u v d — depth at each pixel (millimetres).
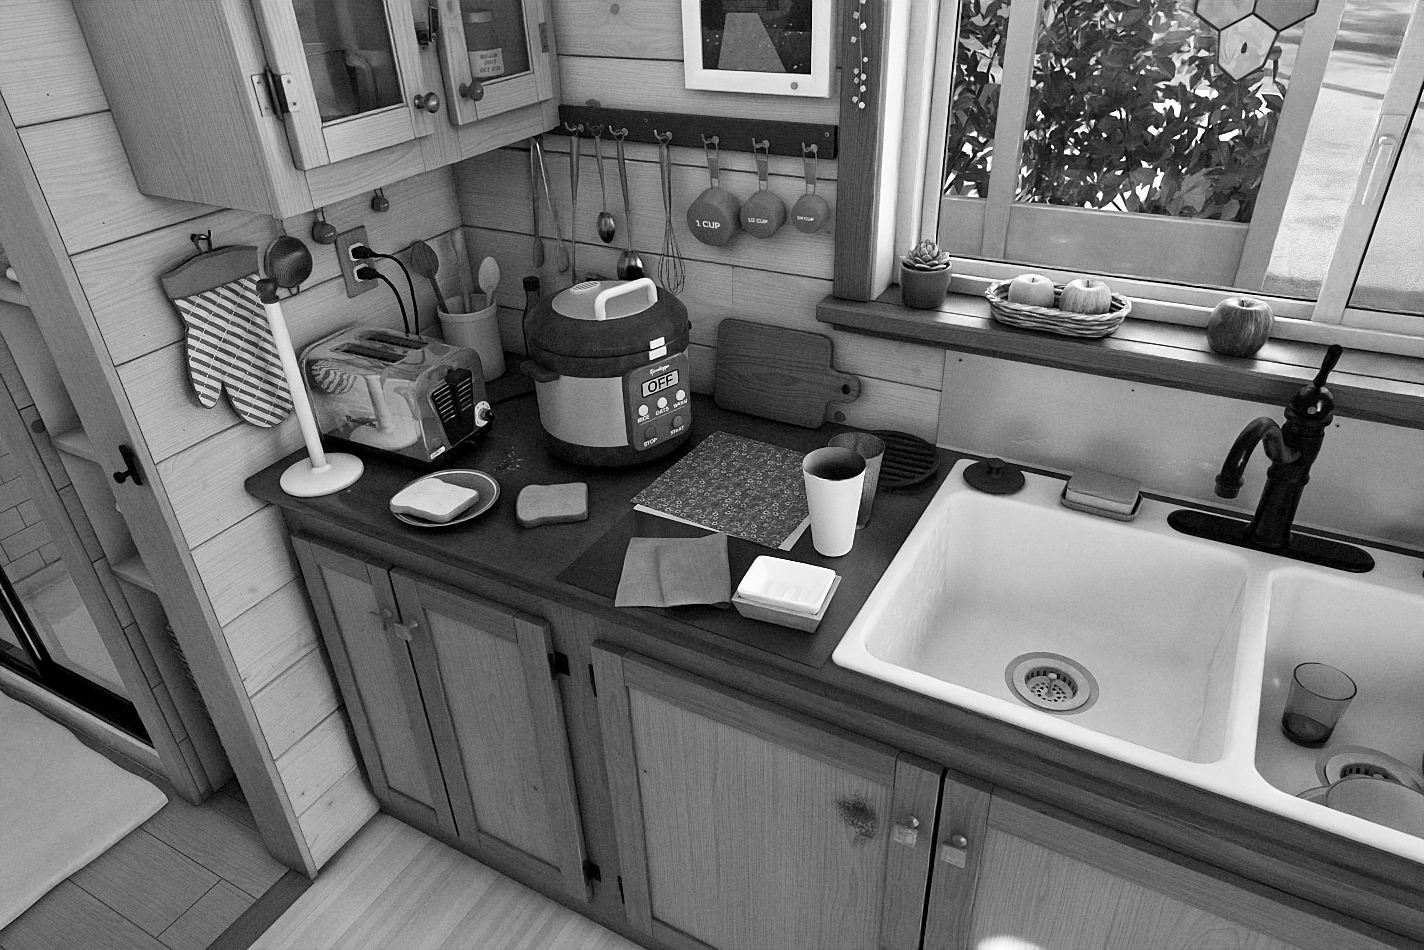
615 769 1571
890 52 1399
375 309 1822
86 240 1346
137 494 1545
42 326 1426
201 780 2203
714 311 1766
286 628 1814
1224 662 1271
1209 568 1382
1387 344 1342
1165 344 1404
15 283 1576
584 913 1926
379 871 2043
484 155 1855
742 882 1559
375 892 2000
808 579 1301
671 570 1370
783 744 1329
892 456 1606
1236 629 1263
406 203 1830
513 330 2046
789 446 1683
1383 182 1268
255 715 1801
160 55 1228
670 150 1649
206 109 1235
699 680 1368
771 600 1249
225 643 1697
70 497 1796
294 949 1901
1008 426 1584
